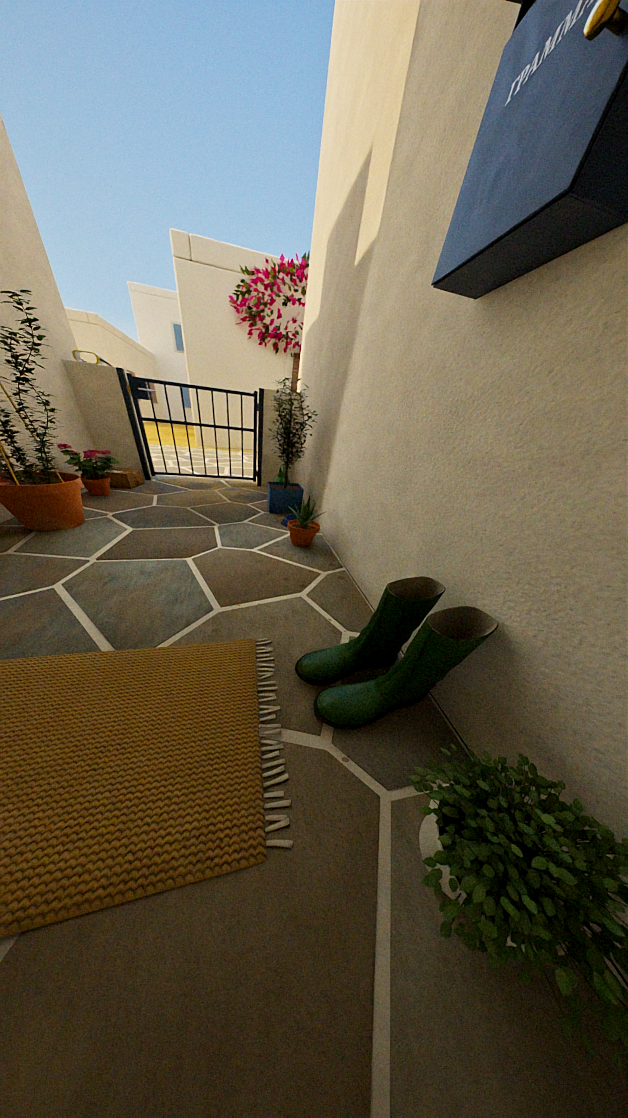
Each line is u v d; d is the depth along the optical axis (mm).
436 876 301
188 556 1207
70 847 386
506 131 362
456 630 566
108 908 346
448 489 622
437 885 287
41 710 550
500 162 371
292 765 513
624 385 332
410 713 634
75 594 893
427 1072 277
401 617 584
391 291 849
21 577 946
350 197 1159
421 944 346
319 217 1625
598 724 361
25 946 317
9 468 1099
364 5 1008
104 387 1896
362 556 1085
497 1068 282
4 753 479
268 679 678
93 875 366
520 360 457
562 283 395
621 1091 278
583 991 328
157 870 376
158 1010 291
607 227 337
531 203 332
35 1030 276
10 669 623
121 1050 271
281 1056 276
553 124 308
